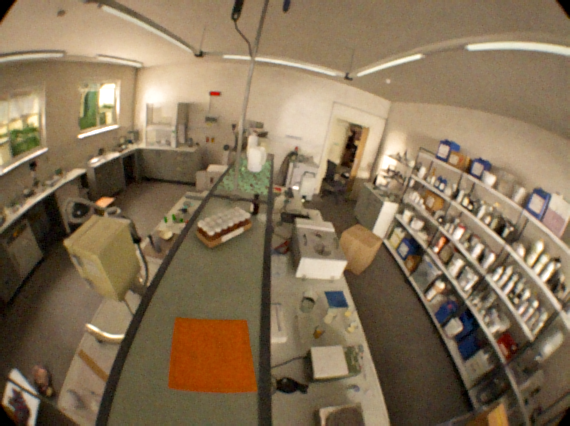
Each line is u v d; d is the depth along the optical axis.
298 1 1.014
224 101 4.095
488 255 1.376
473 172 1.758
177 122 3.711
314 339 0.950
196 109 4.114
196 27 1.578
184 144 4.381
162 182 4.297
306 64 1.915
